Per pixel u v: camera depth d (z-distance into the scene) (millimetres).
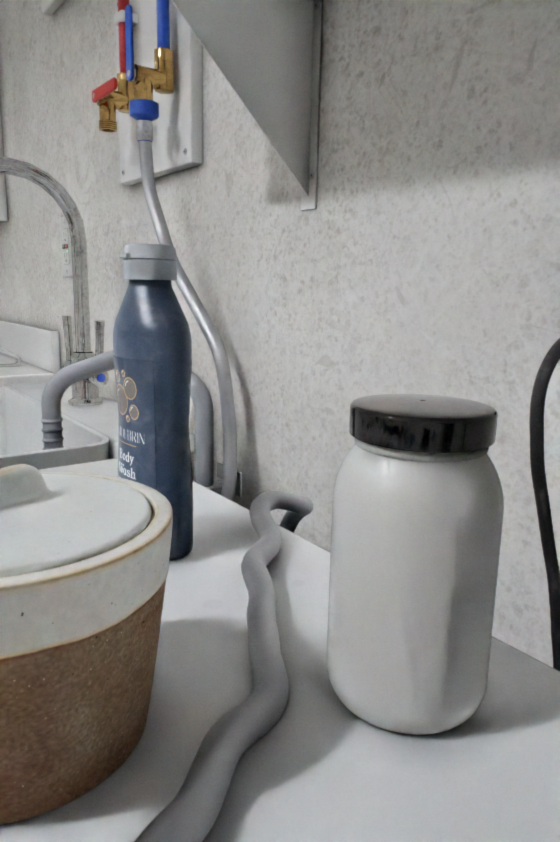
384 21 547
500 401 493
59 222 1283
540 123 443
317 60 615
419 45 520
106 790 251
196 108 792
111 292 1102
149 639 261
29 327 1471
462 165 498
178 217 879
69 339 1052
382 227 574
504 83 462
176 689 315
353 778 260
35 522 244
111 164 1044
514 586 501
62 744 232
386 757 272
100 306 1150
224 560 466
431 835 233
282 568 454
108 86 826
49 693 222
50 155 1284
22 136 1424
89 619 223
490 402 501
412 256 549
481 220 490
